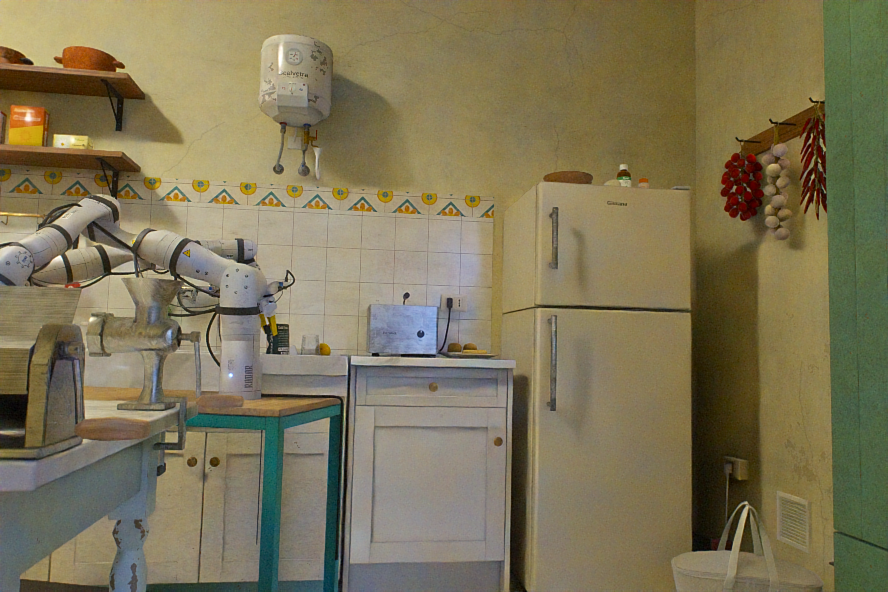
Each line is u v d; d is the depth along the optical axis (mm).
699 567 2165
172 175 2938
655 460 2491
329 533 1774
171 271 1694
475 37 3181
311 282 2979
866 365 1558
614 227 2537
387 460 2441
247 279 1637
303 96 2714
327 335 2971
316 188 3011
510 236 2944
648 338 2523
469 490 2474
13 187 2833
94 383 2276
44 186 2851
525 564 2514
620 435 2479
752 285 2793
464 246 3088
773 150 2474
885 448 1494
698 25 3317
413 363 2432
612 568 2437
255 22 3040
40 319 822
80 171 2886
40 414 708
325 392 2406
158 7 2985
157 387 1254
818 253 2405
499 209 3134
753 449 2745
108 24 2949
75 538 2257
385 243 3038
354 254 3015
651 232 2556
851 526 1586
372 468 2423
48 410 713
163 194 2916
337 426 1794
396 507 2432
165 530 2303
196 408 1412
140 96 2893
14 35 2890
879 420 1514
